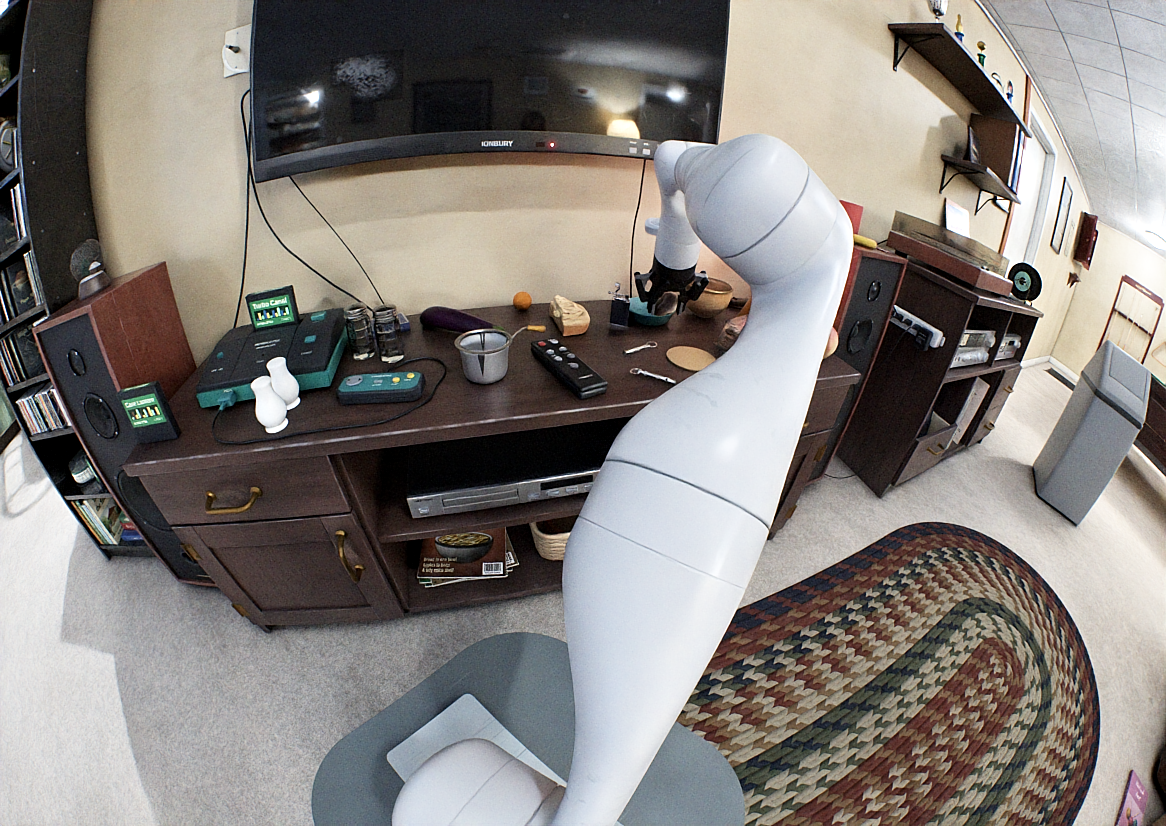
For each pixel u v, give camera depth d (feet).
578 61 2.002
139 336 1.527
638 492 0.543
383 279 2.804
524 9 1.717
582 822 0.389
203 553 1.667
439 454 2.469
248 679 1.930
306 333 1.999
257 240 2.274
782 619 2.799
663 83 2.202
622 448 0.611
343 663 2.274
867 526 3.625
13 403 1.081
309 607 2.194
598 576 0.519
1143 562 2.003
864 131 3.122
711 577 0.493
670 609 0.478
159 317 1.716
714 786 1.160
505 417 1.820
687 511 0.510
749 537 0.522
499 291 3.158
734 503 0.517
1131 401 2.153
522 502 2.409
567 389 2.046
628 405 1.979
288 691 1.969
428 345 2.386
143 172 1.541
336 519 1.838
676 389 0.657
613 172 2.874
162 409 1.343
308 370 1.830
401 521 2.242
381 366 2.148
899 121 3.116
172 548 2.101
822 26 2.381
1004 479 4.183
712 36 2.046
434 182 2.541
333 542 1.915
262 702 1.828
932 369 3.180
